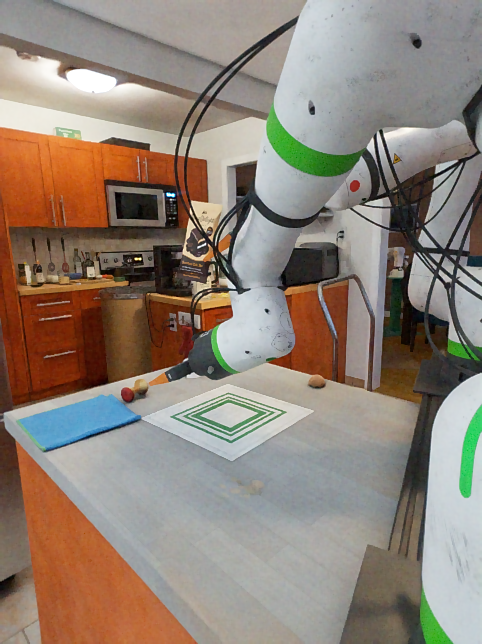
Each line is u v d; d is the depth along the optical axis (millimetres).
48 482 757
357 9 351
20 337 3151
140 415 838
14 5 1926
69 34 2099
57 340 3344
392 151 736
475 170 968
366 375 3444
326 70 378
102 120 3975
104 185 3727
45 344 3277
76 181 3547
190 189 4375
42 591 918
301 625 395
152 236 4513
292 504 567
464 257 1001
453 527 233
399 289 5362
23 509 1491
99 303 3541
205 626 401
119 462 682
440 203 1000
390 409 870
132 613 558
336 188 521
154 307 2763
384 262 3272
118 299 2932
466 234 492
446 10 369
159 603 492
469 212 993
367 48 361
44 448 721
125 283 3670
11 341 3112
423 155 756
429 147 753
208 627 397
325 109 406
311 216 576
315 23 367
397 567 414
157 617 502
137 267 4347
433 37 370
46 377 3325
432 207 1020
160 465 670
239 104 2923
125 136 4154
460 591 232
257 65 2780
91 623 695
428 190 5812
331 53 368
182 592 432
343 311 3446
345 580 444
